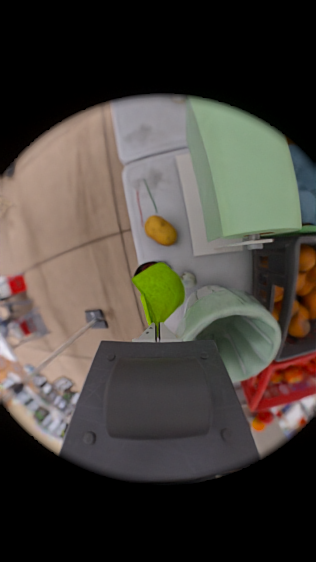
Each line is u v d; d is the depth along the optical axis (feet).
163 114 0.707
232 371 0.801
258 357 0.723
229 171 0.315
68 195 3.298
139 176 0.968
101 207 3.322
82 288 4.332
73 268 4.133
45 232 3.859
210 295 0.893
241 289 1.161
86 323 4.861
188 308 1.008
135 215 1.101
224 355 0.967
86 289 4.313
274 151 0.213
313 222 0.586
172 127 0.755
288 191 0.248
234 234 0.404
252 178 0.276
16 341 7.617
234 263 1.098
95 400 0.174
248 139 0.226
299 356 0.735
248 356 0.806
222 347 1.055
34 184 3.260
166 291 0.633
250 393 1.095
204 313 0.680
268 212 0.290
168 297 0.620
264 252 0.812
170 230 0.960
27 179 3.205
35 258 4.324
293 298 0.587
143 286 0.636
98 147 2.664
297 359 0.720
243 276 1.119
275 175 0.241
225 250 1.053
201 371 0.181
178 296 0.795
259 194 0.284
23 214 3.749
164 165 0.906
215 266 1.137
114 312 4.413
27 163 2.974
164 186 0.975
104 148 2.668
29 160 2.906
